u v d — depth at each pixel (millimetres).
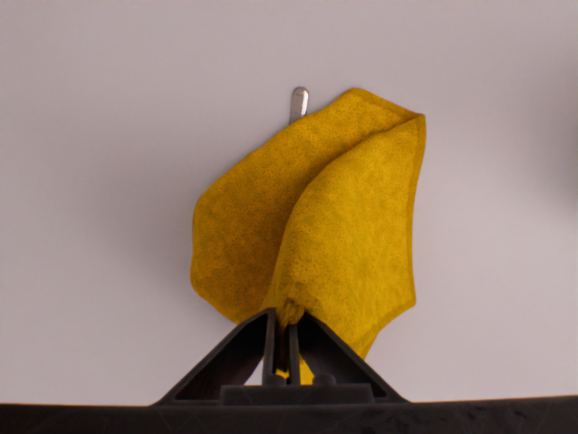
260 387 51
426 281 190
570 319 177
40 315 261
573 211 167
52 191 236
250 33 187
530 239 174
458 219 180
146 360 245
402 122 176
